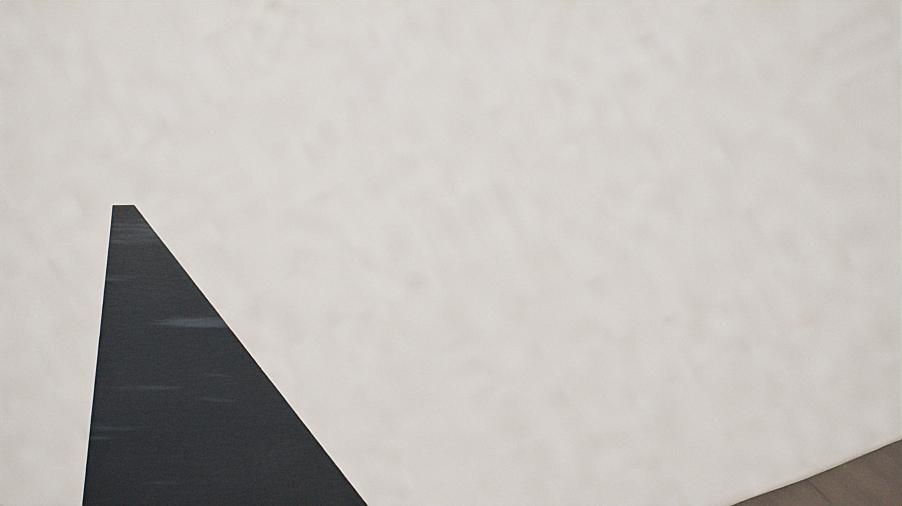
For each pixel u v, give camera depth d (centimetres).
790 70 20.2
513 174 21.2
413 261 21.7
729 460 21.4
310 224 21.9
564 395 21.7
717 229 20.8
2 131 22.6
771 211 20.6
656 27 20.5
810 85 20.2
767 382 21.1
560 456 21.8
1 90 22.5
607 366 21.5
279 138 21.8
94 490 12.5
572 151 21.0
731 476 21.4
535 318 21.5
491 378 21.8
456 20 21.0
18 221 22.8
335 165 21.7
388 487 22.4
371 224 21.8
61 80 22.3
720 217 20.8
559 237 21.3
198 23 21.7
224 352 14.0
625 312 21.3
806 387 21.0
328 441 22.5
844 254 20.5
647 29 20.5
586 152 21.0
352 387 22.3
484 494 22.2
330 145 21.7
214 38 21.7
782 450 21.2
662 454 21.5
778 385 21.0
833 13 20.0
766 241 20.7
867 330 20.7
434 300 21.8
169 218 22.4
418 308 21.8
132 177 22.4
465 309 21.7
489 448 22.0
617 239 21.1
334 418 22.4
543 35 20.8
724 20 20.3
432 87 21.2
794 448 21.2
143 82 22.1
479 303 21.7
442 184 21.5
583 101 20.9
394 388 22.1
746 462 21.3
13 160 22.7
